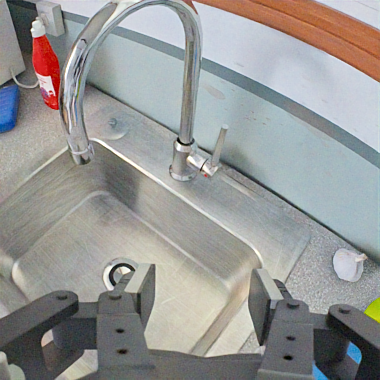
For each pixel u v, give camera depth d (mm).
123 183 638
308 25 299
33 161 547
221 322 475
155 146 590
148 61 540
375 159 370
